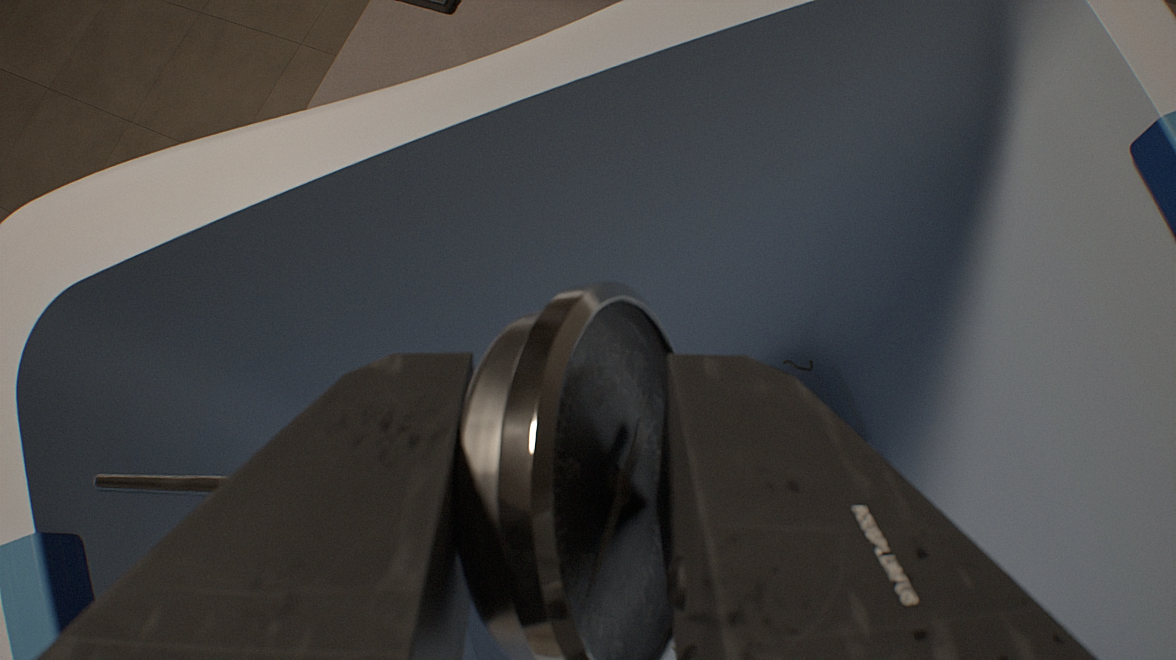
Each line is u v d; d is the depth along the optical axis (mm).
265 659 57
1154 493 208
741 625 61
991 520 320
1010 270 250
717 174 239
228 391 252
